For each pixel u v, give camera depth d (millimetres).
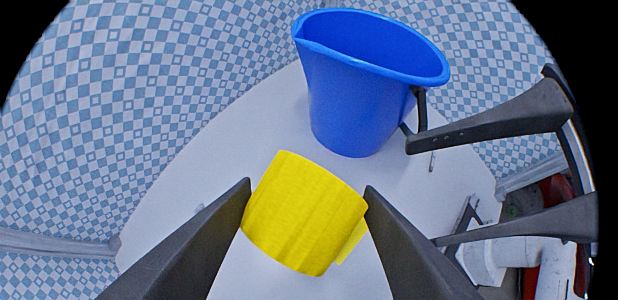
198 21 194
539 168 154
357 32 236
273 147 427
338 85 212
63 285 181
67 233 235
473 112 299
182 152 452
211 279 55
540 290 73
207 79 342
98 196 293
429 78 142
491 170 361
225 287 379
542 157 139
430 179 383
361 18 199
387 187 389
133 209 432
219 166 431
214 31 239
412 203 378
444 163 387
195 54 261
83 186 237
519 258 143
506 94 159
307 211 70
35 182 104
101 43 87
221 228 62
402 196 382
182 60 251
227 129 450
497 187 347
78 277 242
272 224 73
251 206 82
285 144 426
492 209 348
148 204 434
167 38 183
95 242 343
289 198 71
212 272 56
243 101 465
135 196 412
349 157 407
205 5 168
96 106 168
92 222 308
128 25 101
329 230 73
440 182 379
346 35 248
